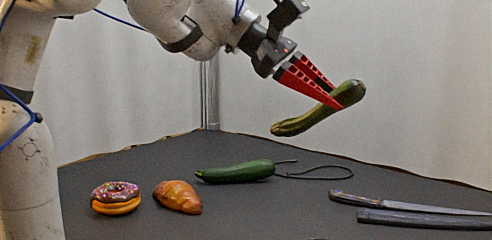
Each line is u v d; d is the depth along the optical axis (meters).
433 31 1.016
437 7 0.999
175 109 1.434
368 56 1.133
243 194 0.959
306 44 1.239
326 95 0.635
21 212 0.453
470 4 0.957
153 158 1.201
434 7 1.006
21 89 0.551
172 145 1.325
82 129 1.185
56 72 1.091
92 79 1.182
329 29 1.191
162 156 1.219
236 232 0.788
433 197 0.951
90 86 1.184
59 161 1.126
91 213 0.856
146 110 1.324
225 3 0.634
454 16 0.976
